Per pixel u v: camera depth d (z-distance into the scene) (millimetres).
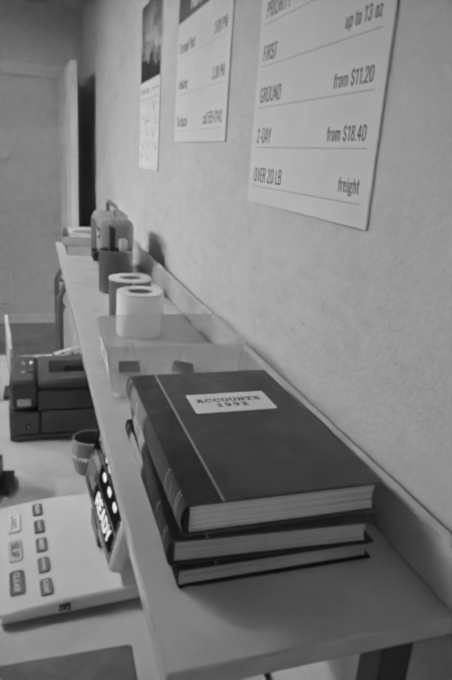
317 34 682
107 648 836
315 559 488
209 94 1099
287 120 769
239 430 561
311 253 721
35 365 1583
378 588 467
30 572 1015
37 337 5143
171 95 1407
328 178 668
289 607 440
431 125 498
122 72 2131
